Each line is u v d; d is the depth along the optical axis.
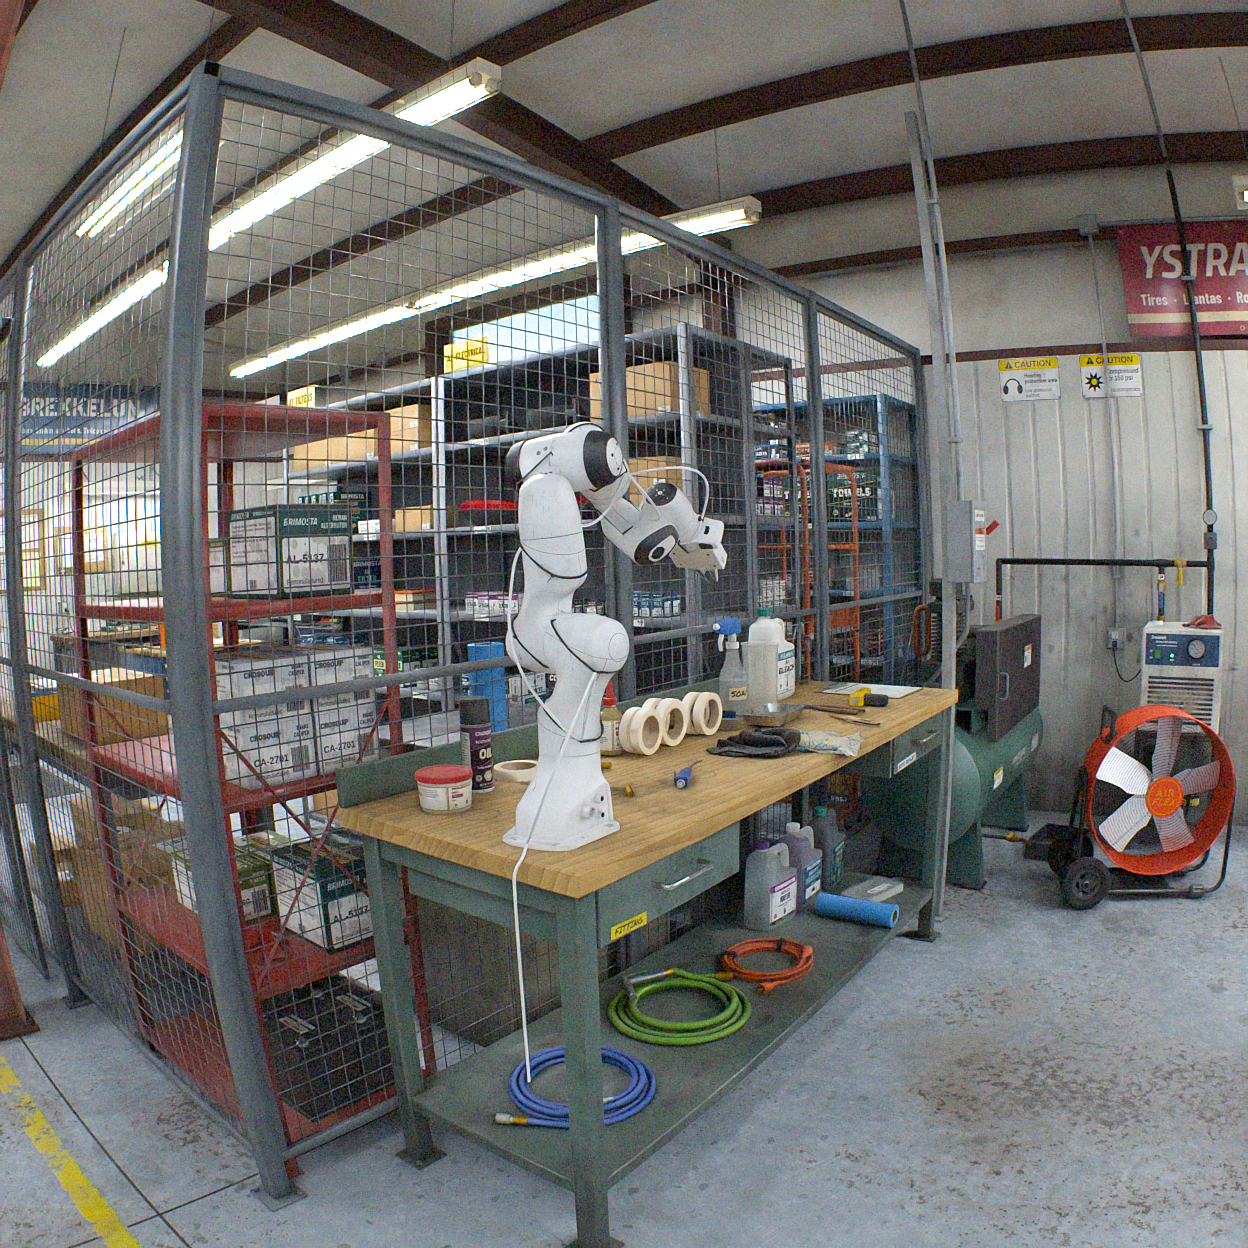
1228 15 2.380
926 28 3.116
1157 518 3.888
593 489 1.766
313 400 4.193
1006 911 3.163
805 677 3.794
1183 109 3.156
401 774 1.905
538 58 3.655
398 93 3.919
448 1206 1.687
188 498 1.536
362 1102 1.952
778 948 2.586
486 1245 1.557
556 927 1.535
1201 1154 1.504
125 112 3.824
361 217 5.432
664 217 4.303
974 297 4.518
